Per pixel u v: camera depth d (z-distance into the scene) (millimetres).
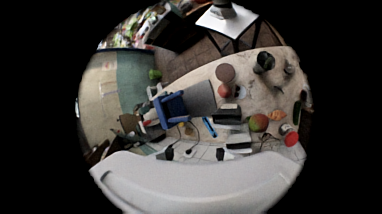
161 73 1811
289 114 208
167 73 1711
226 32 267
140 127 946
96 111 646
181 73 1492
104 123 795
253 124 265
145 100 1647
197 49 1099
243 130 333
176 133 816
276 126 277
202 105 492
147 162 53
